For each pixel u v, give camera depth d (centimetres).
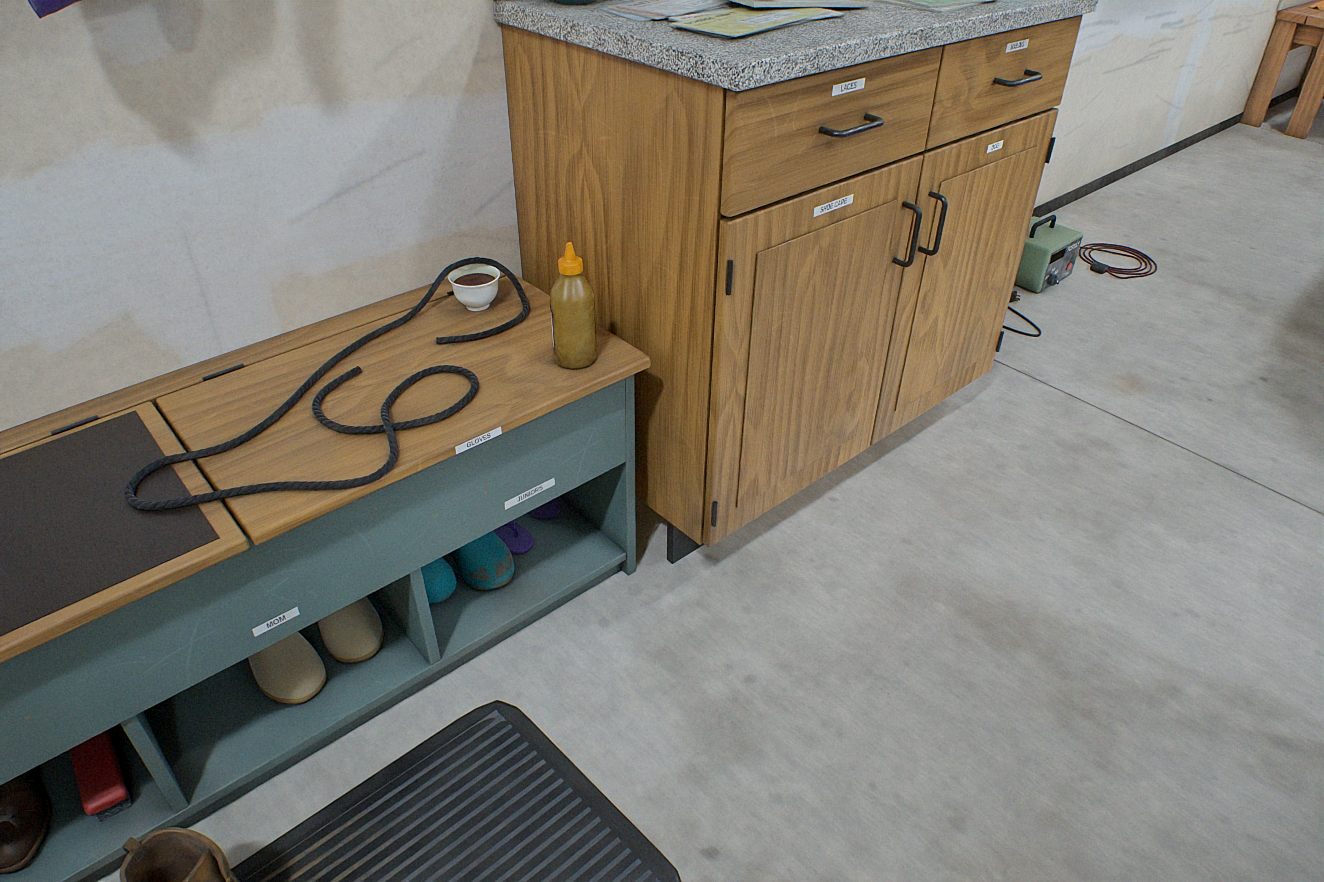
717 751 131.0
